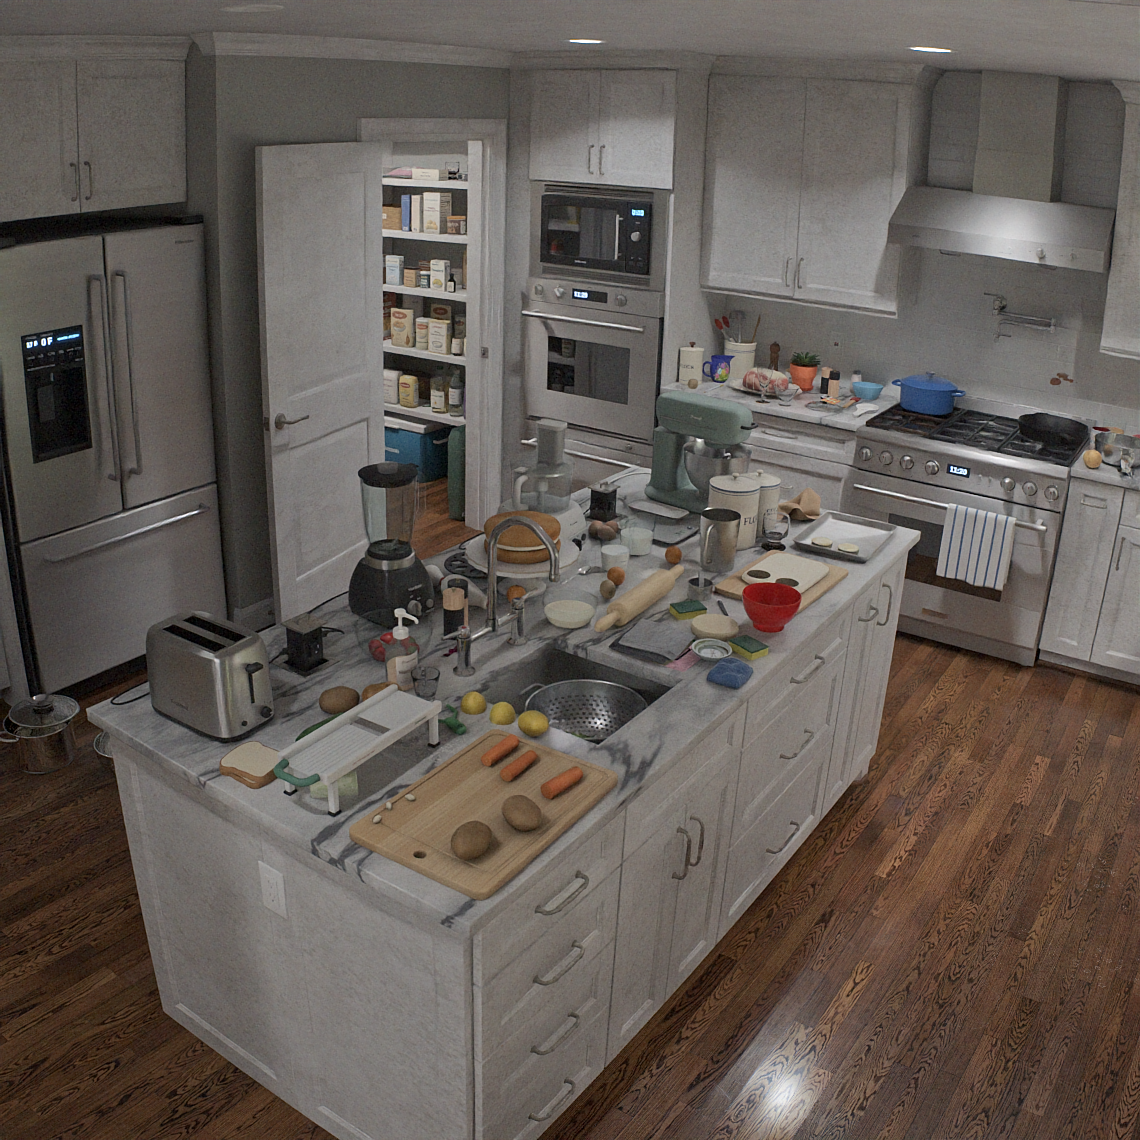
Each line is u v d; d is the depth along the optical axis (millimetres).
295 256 4260
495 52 5080
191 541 4354
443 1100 1960
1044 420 4676
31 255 3501
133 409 3928
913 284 4930
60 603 3889
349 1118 2214
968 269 4832
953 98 4656
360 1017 2056
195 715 2208
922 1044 2540
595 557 3209
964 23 2725
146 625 4245
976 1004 2663
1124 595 4181
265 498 4613
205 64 3939
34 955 2745
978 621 4510
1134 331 4181
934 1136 2250
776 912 3068
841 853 3332
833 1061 2504
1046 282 4633
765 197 5008
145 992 2662
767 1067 2495
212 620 2356
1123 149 4008
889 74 4501
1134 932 2882
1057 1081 2373
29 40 3399
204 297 4152
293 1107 2337
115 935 2862
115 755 2337
